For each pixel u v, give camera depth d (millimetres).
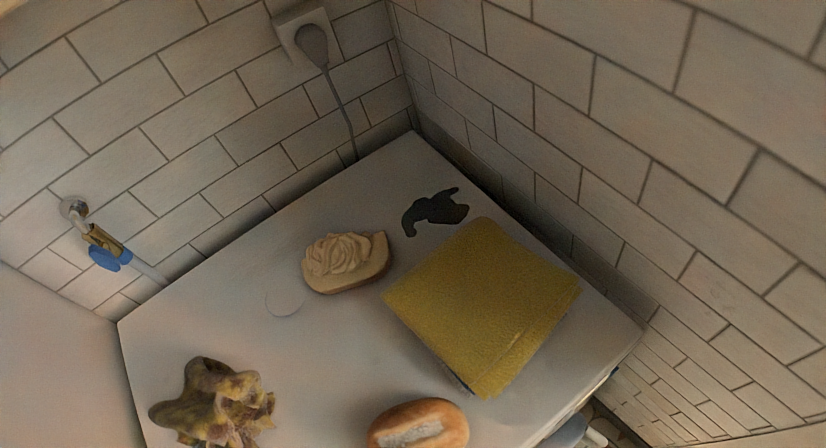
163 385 414
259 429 386
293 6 481
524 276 462
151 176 458
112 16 325
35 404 269
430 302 442
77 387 347
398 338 475
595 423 1112
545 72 395
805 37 193
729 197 309
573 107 398
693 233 366
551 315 436
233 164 550
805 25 189
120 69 361
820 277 275
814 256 269
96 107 359
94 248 382
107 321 488
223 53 449
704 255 373
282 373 439
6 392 239
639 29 279
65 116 335
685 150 316
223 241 606
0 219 314
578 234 548
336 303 503
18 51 263
